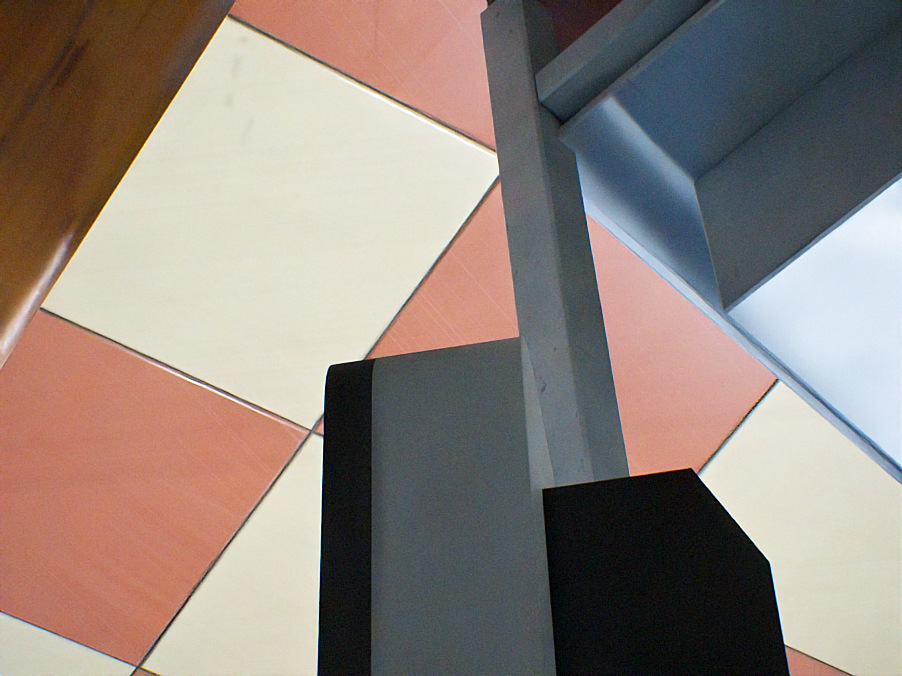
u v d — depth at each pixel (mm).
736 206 1102
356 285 1349
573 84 1130
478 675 74
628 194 1144
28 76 238
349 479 81
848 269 1050
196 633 1489
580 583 82
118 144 243
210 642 1493
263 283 1345
